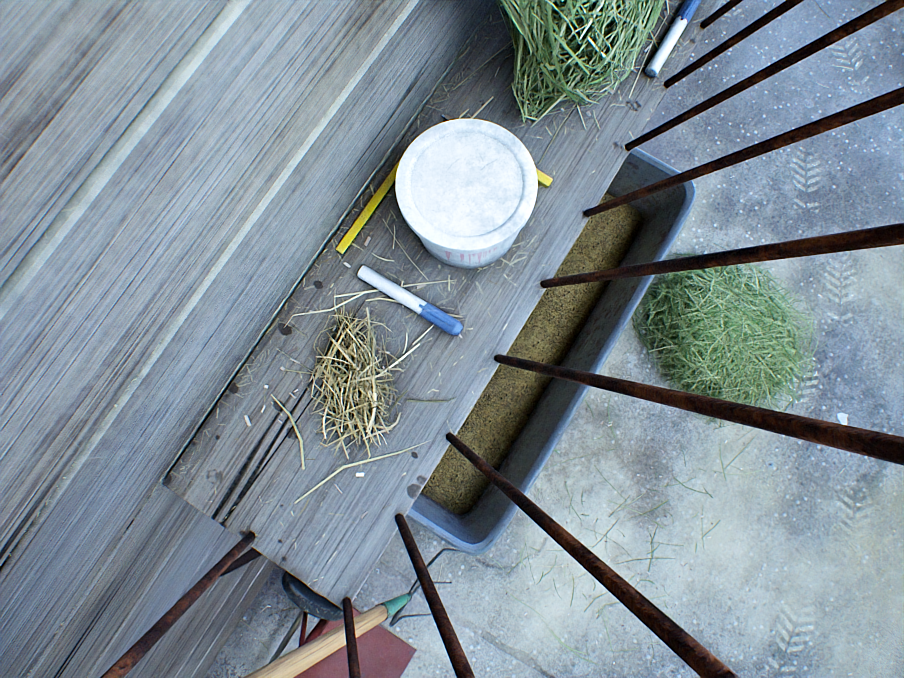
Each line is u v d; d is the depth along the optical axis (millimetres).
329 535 549
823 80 1713
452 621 1441
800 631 1425
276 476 560
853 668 1407
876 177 1652
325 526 551
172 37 287
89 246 315
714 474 1500
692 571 1455
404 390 574
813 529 1471
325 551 546
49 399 353
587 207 609
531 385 1507
